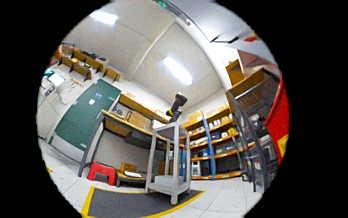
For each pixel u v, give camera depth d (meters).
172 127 0.896
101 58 1.371
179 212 0.256
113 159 1.103
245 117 0.312
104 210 0.135
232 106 0.612
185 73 2.149
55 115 0.464
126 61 1.875
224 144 1.556
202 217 0.161
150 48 1.470
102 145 1.076
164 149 1.943
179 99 1.097
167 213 0.250
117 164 1.107
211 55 1.182
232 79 0.690
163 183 0.584
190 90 2.667
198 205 0.311
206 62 1.694
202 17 0.094
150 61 1.916
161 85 2.638
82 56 0.975
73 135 0.722
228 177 0.901
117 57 1.716
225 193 0.367
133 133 1.020
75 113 0.856
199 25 0.154
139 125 1.161
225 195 0.330
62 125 0.590
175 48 1.532
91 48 1.193
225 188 0.482
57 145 0.414
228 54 0.590
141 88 2.517
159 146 1.276
